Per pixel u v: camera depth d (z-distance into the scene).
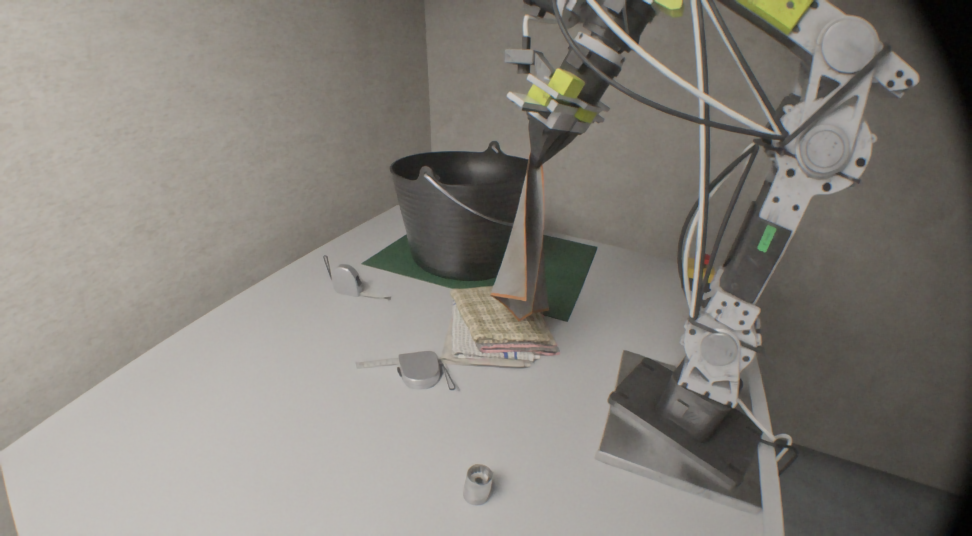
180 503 0.398
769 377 1.151
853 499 0.877
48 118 0.480
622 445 0.409
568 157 1.285
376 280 0.835
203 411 0.532
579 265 0.830
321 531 0.374
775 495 0.319
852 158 0.182
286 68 0.877
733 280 0.298
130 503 0.392
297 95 0.938
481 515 0.378
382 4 1.073
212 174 0.811
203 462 0.453
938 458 0.729
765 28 0.209
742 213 0.994
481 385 0.549
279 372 0.602
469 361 0.579
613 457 0.399
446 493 0.406
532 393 0.525
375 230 1.082
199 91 0.711
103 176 0.601
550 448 0.442
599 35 0.294
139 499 0.398
